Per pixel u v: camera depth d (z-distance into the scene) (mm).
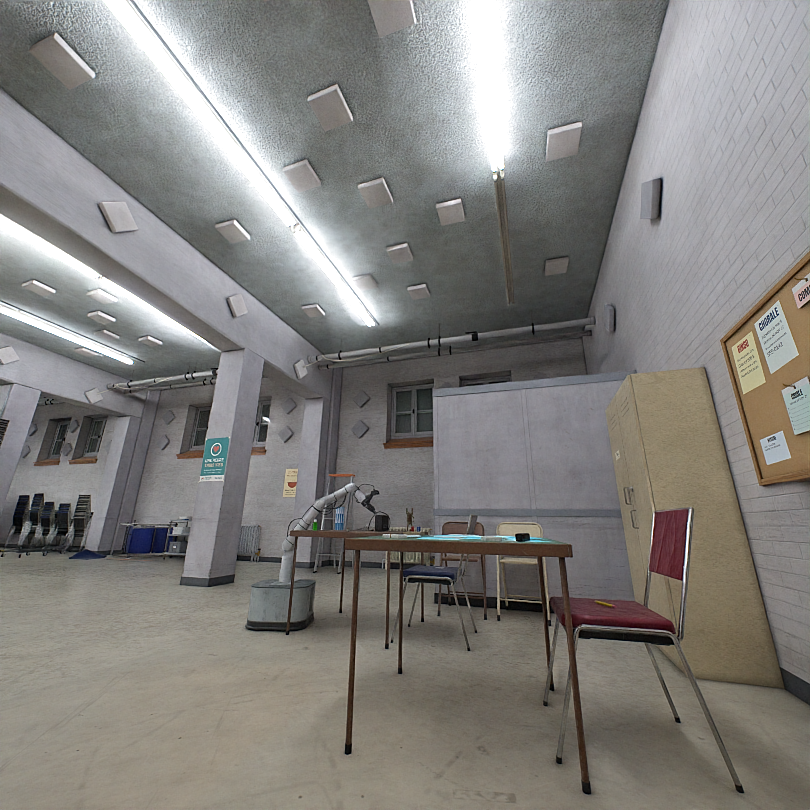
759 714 1665
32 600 3737
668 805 1108
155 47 2703
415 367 7969
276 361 6357
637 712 1665
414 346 6644
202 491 5118
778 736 1489
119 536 8911
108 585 4663
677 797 1141
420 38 2753
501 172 3602
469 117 3280
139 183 3976
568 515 3757
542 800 1120
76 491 10146
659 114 2844
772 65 1652
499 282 5493
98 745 1356
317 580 5353
